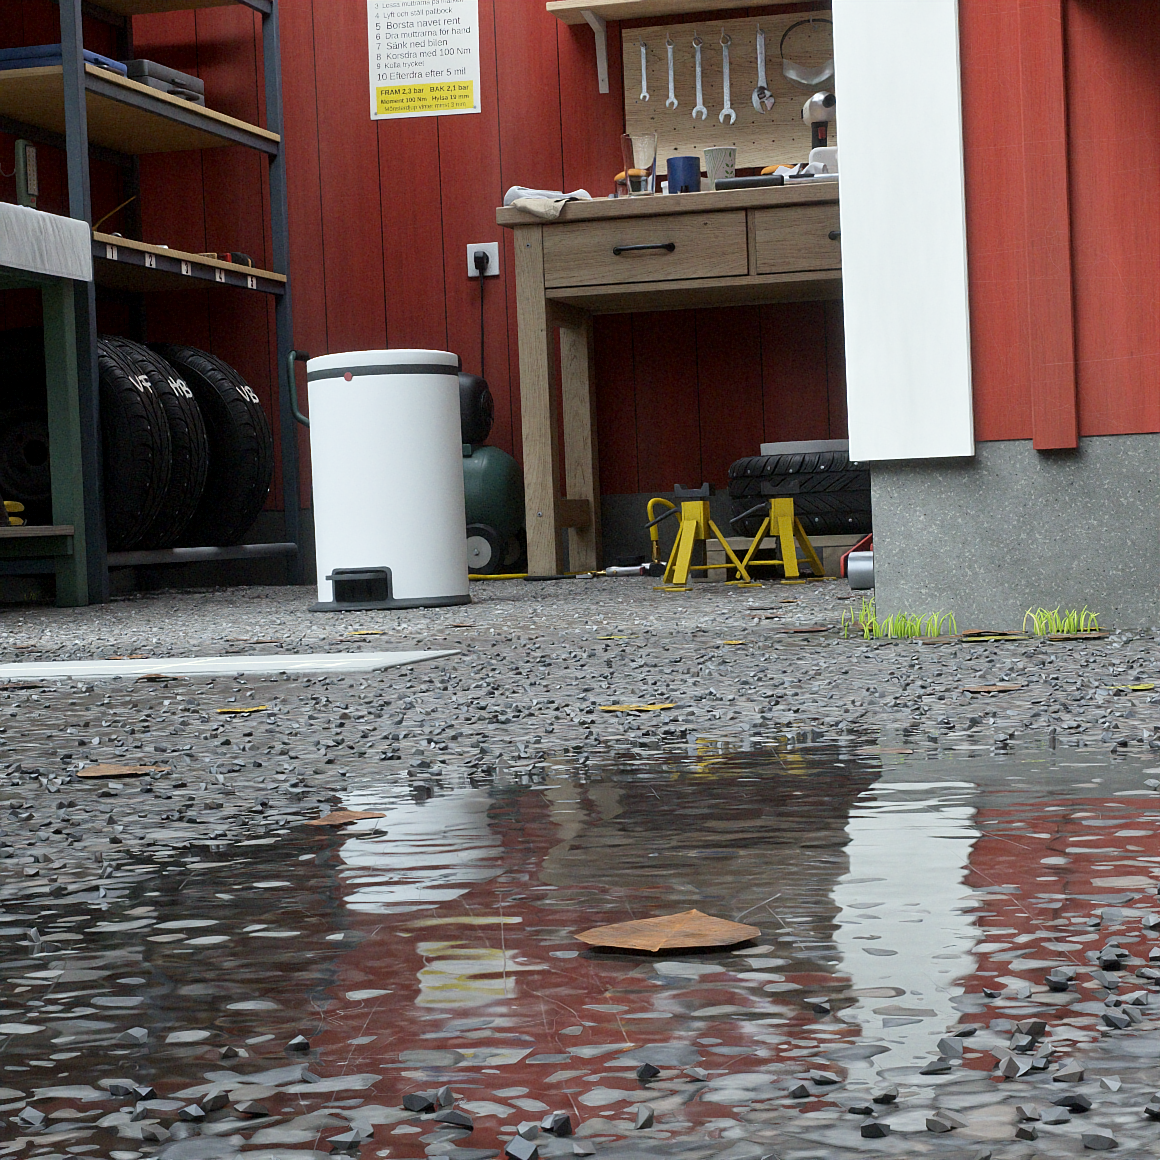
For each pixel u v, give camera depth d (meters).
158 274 6.160
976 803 1.123
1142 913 0.807
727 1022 0.661
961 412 2.595
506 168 6.462
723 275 5.806
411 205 6.531
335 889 0.937
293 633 3.342
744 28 6.263
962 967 0.726
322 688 2.148
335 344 6.597
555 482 5.958
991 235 2.597
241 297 6.660
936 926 0.798
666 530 6.387
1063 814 1.071
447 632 3.126
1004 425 2.600
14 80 5.467
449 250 6.508
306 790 1.302
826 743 1.443
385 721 1.748
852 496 5.002
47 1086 0.619
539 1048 0.638
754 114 6.264
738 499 5.209
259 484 6.041
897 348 2.610
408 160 6.529
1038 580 2.598
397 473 4.183
